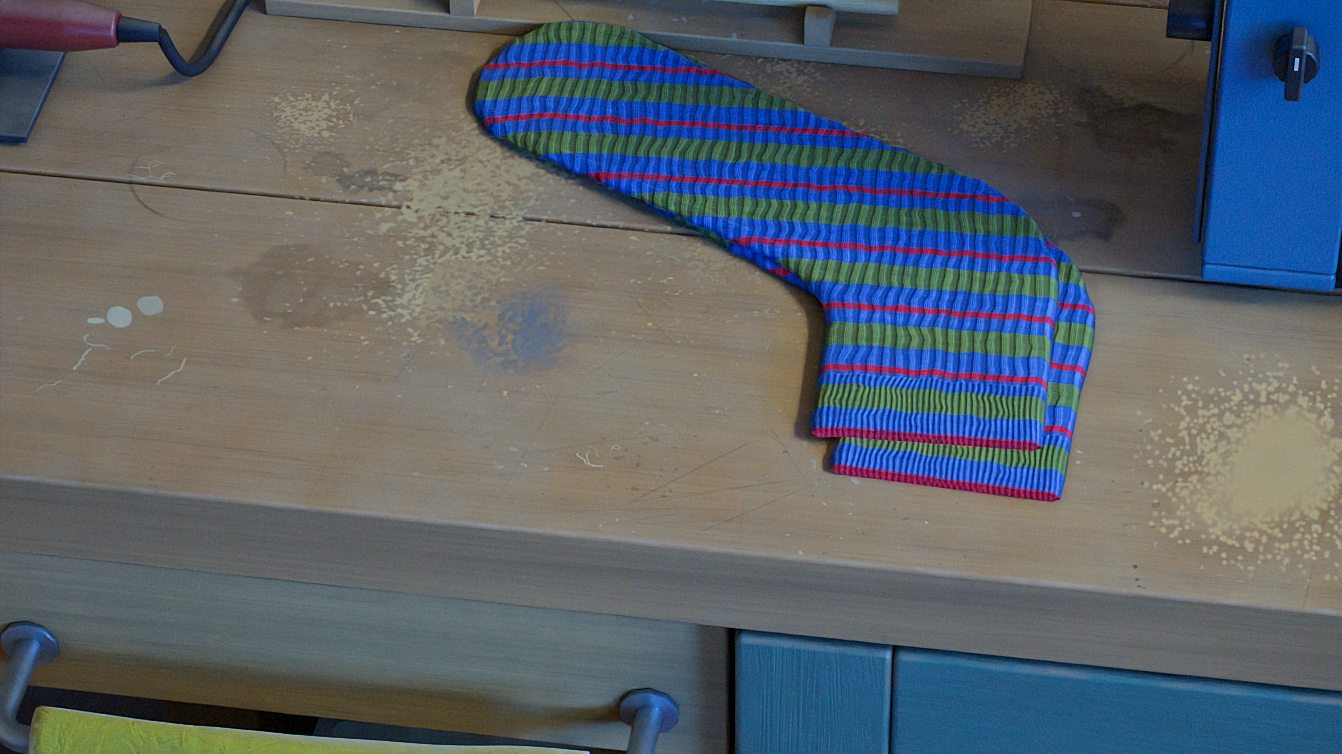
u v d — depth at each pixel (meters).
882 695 1.376
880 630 1.354
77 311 1.436
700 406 1.395
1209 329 1.423
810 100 1.525
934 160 1.497
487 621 1.406
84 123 1.519
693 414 1.392
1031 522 1.349
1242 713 1.354
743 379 1.405
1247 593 1.323
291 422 1.390
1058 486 1.358
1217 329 1.423
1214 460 1.371
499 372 1.409
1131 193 1.481
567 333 1.425
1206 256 1.416
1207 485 1.362
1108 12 1.566
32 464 1.375
